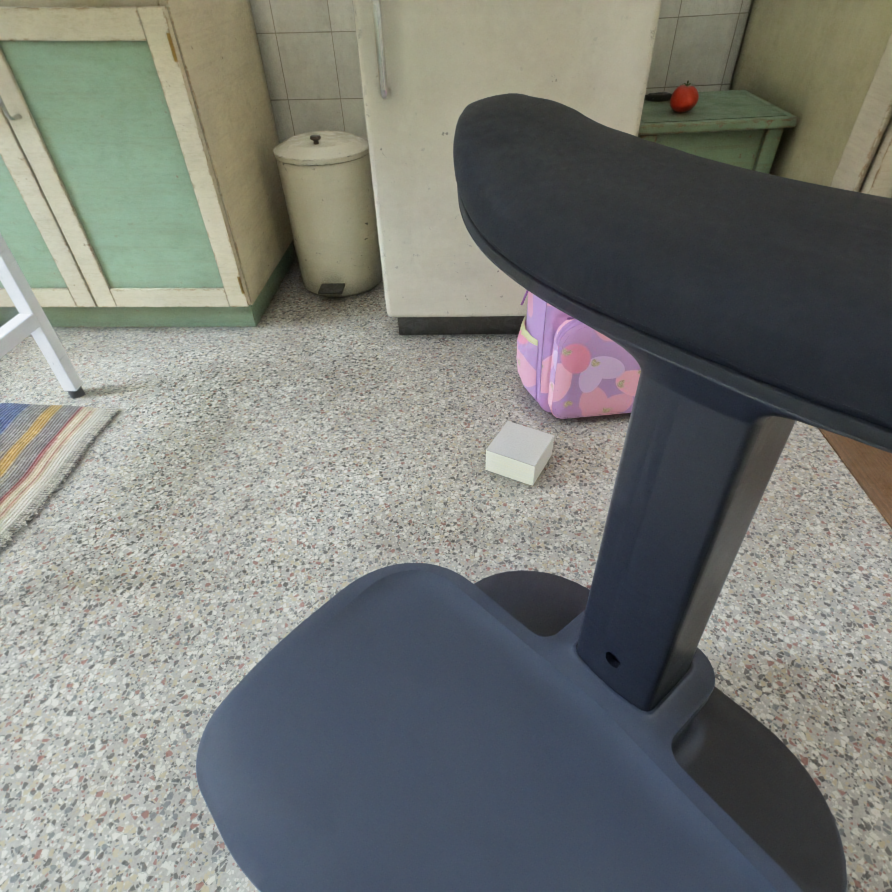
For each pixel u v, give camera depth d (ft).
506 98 1.726
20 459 3.957
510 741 2.054
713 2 4.963
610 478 3.653
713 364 1.173
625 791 1.905
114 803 2.355
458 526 3.390
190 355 4.946
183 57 3.912
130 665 2.799
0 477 3.826
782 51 4.480
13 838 2.285
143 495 3.675
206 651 2.838
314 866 1.894
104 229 4.629
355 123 5.623
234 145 4.692
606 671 2.038
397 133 3.918
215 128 4.358
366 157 5.142
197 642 2.877
